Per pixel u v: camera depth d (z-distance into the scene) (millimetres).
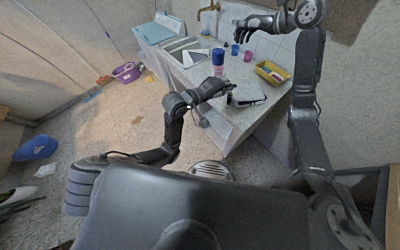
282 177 1130
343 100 467
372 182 523
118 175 124
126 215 104
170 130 344
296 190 197
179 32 1121
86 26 1227
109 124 1469
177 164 1215
